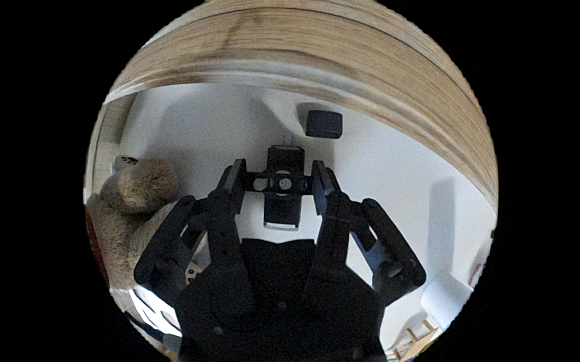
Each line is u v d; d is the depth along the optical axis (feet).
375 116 0.194
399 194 0.471
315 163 0.385
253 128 0.485
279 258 0.202
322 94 0.190
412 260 0.190
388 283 0.189
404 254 0.201
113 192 0.263
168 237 0.198
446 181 0.452
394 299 0.167
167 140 0.506
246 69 0.164
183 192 0.514
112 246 0.202
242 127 0.487
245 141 0.489
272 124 0.481
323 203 0.329
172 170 0.481
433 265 0.476
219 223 0.213
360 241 0.296
